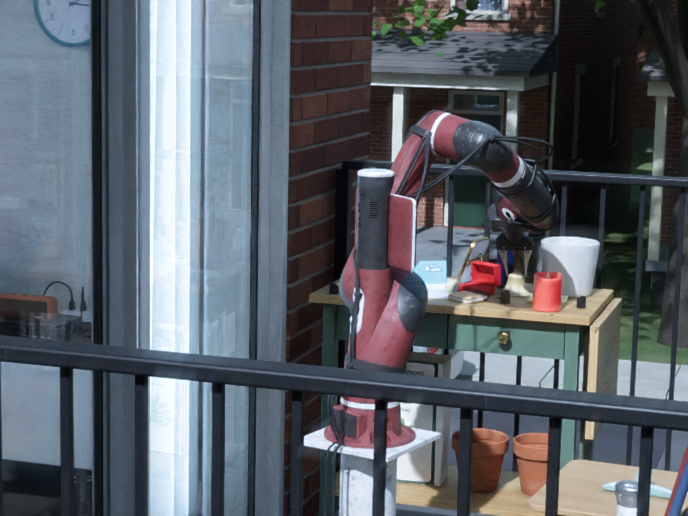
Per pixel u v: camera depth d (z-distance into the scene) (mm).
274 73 4188
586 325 4036
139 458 2052
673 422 1802
